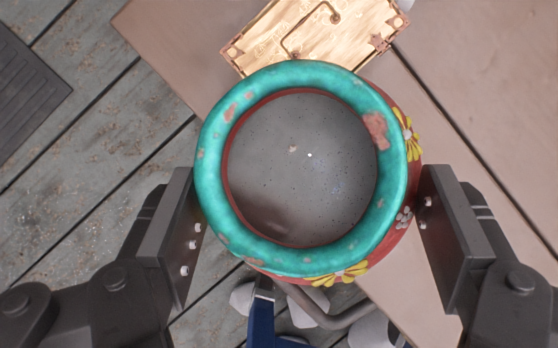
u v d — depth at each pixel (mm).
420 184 118
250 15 213
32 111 714
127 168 752
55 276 797
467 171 239
